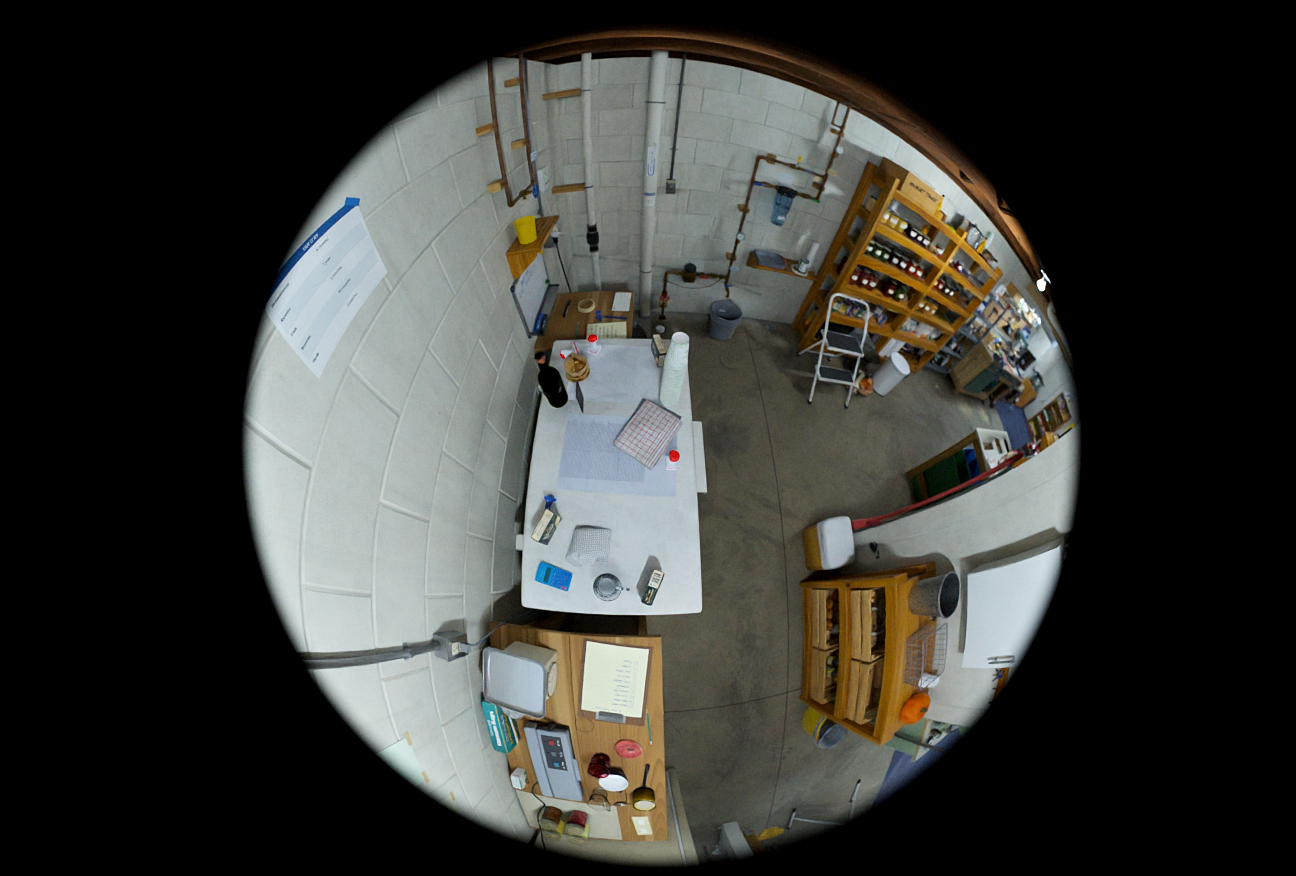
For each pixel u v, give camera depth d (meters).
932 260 1.274
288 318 0.130
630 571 0.913
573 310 1.498
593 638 0.811
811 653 1.415
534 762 0.512
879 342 2.329
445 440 0.695
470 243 0.655
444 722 0.377
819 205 1.462
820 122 0.832
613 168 1.319
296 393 0.185
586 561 0.895
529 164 0.754
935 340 2.281
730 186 1.445
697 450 1.116
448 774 0.242
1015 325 1.617
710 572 1.719
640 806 0.446
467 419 0.814
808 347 2.280
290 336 0.146
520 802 0.411
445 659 0.475
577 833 0.305
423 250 0.456
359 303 0.302
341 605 0.235
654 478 1.046
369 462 0.391
